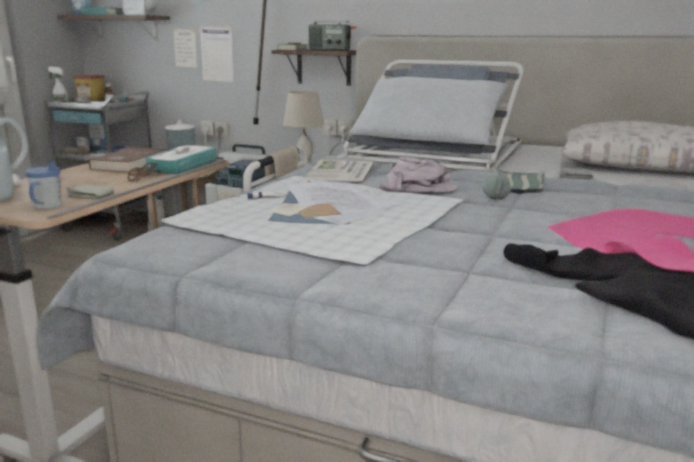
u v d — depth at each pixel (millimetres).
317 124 3094
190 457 1449
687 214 1696
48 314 1374
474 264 1368
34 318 1633
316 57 3358
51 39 3776
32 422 1716
